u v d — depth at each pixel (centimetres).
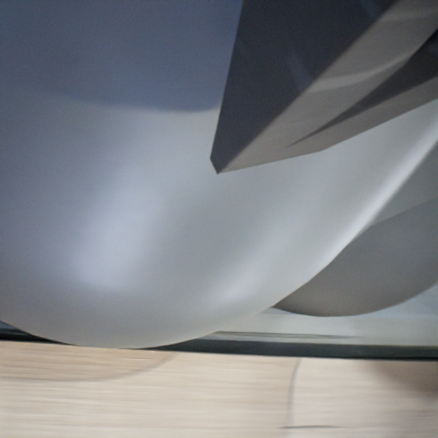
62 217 8.9
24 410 12.6
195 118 7.8
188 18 7.0
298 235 9.4
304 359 15.3
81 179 8.5
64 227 9.0
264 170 8.3
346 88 5.2
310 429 14.0
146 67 7.4
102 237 9.0
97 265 9.3
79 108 7.9
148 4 7.0
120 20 7.2
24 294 10.1
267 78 5.4
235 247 9.2
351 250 11.8
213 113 7.7
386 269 12.2
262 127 5.8
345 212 9.5
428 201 11.1
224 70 7.4
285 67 5.1
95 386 13.4
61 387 13.1
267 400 14.2
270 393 14.4
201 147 8.0
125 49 7.4
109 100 7.8
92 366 13.7
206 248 9.2
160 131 7.9
